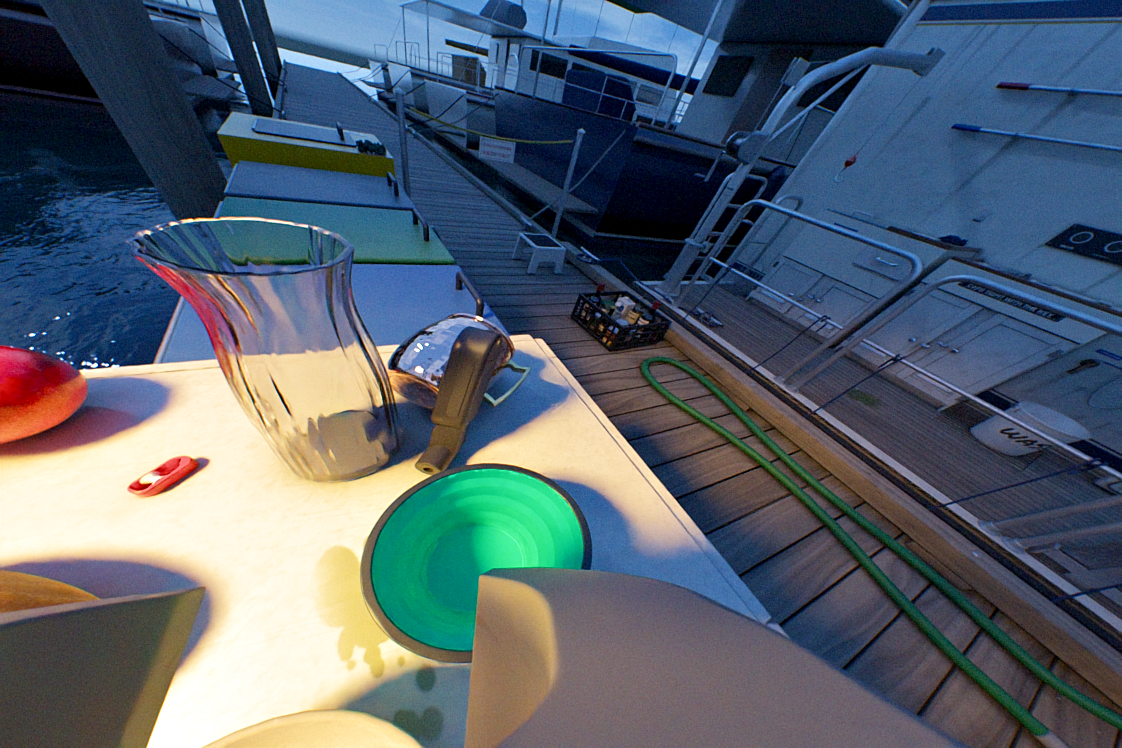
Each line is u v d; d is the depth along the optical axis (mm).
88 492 216
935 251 1836
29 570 183
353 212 967
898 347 2083
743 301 2801
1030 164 1788
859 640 922
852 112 2330
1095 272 1698
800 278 2430
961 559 1082
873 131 2263
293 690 168
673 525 280
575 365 1643
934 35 1963
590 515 273
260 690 166
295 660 176
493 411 339
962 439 1818
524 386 377
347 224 893
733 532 1103
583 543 183
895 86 2135
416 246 871
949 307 1867
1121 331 1012
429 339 282
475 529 243
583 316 1902
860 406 1873
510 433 321
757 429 1491
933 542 1132
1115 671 879
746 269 2921
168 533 208
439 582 213
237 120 1338
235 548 209
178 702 158
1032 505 1507
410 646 136
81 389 235
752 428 1505
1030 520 1240
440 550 228
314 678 173
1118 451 1751
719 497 1201
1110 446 1767
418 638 146
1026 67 1737
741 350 2111
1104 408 1732
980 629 1025
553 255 2319
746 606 242
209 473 240
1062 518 1479
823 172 2537
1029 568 1244
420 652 135
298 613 191
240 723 157
